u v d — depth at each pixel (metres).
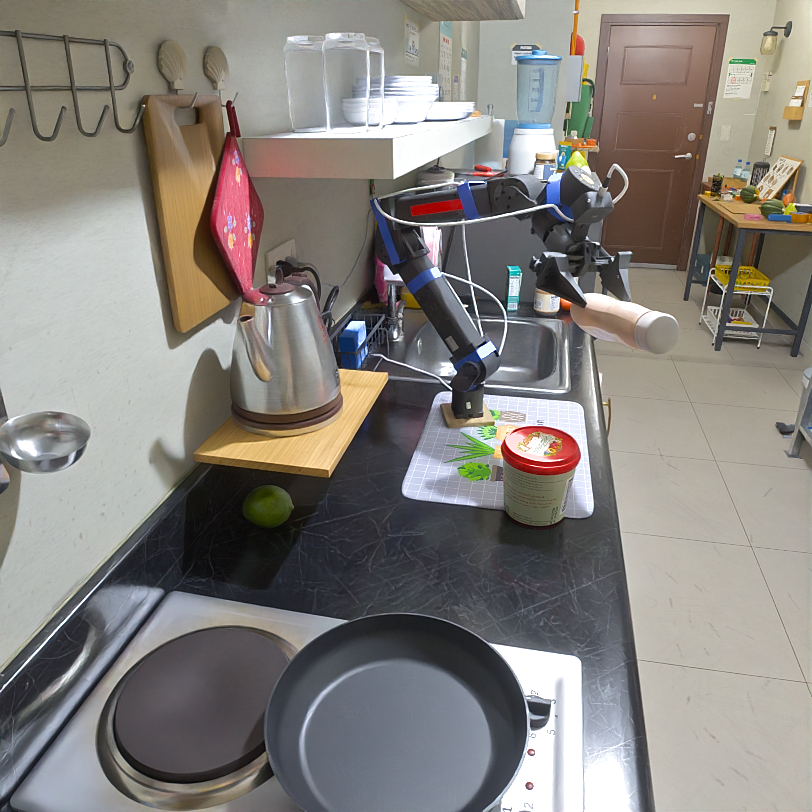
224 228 0.811
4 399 0.536
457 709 0.611
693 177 5.354
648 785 0.565
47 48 0.540
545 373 1.677
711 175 5.318
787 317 3.967
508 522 0.922
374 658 0.664
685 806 1.367
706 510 2.384
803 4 4.134
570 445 0.897
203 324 0.858
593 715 0.629
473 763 0.559
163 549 0.771
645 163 5.391
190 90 0.768
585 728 0.616
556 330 1.668
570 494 0.981
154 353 0.751
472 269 1.926
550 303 1.767
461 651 0.653
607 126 5.329
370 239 1.642
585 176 0.937
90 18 0.587
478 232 1.873
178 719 0.602
